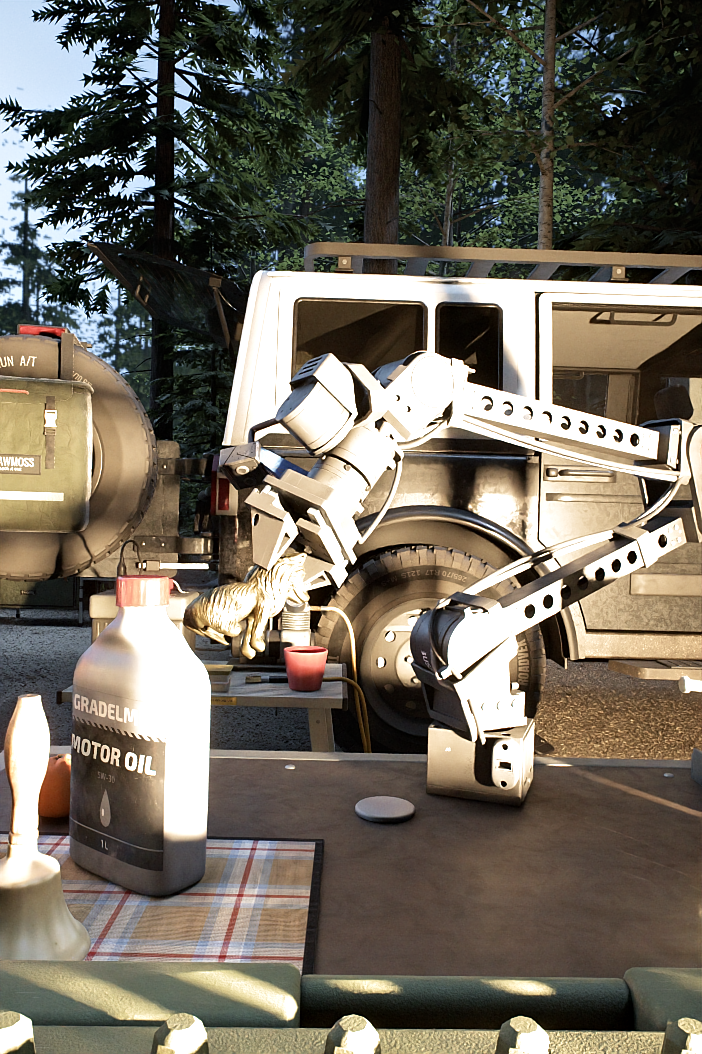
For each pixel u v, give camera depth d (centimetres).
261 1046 28.8
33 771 47.9
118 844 57.6
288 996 31.9
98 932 51.7
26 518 236.1
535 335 292.1
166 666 56.7
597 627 282.0
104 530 258.9
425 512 271.7
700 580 281.6
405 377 73.2
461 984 33.8
